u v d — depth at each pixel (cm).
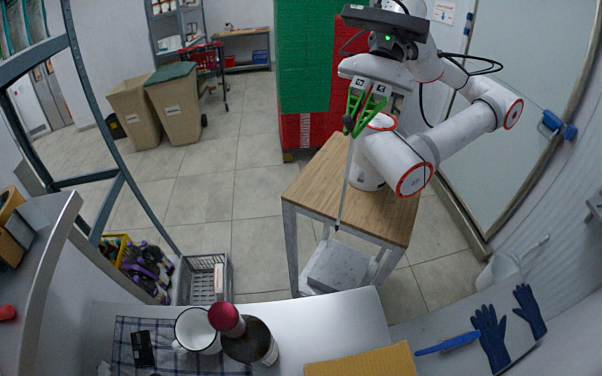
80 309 38.6
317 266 124.7
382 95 31.0
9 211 15.8
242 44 425.5
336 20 138.4
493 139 128.6
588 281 58.1
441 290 135.2
